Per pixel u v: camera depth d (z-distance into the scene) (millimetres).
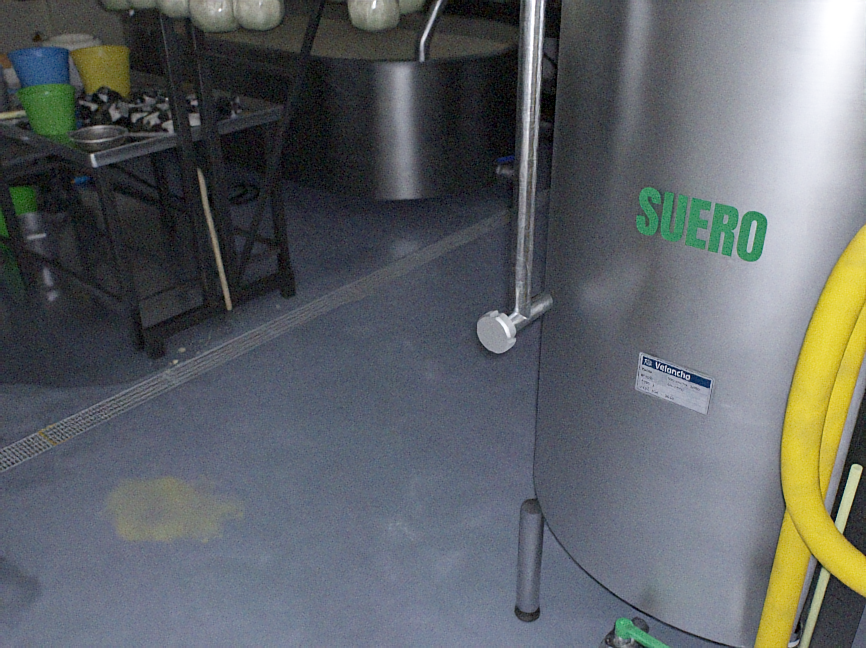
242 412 3010
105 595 2249
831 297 1017
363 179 4587
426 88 4333
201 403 3065
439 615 2171
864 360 1170
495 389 3123
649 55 1240
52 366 3315
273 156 2956
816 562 1370
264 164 5000
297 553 2377
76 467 2741
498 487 2621
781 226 1206
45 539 2444
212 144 3243
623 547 1656
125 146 3028
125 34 5539
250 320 3639
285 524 2484
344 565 2333
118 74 3804
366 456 2771
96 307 3769
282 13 2270
